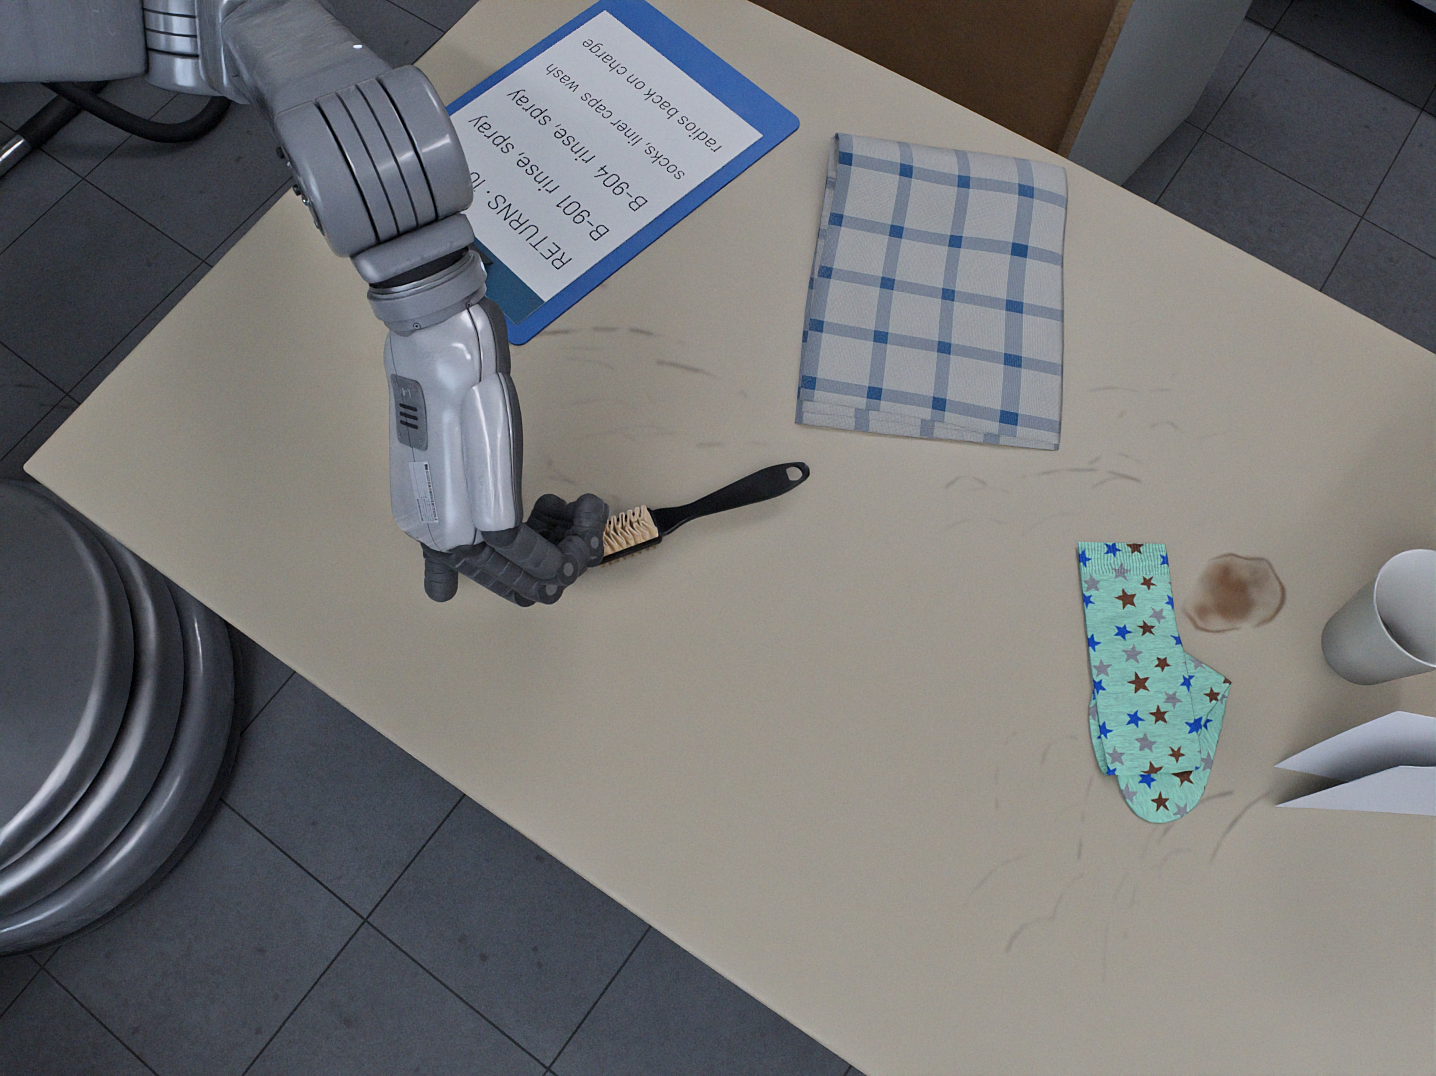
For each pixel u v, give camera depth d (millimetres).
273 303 874
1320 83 1910
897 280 872
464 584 789
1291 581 789
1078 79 1325
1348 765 709
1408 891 710
